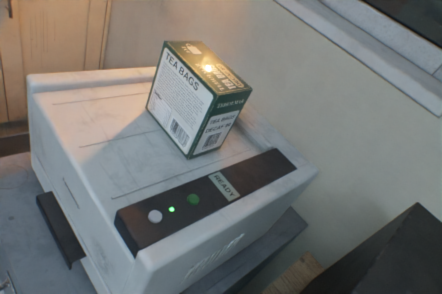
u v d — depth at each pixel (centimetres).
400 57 68.4
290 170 52.6
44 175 53.0
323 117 72.4
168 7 102.0
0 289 59.5
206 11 90.3
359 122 66.6
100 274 44.6
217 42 90.3
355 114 66.8
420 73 64.2
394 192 65.0
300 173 53.0
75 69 138.3
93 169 40.8
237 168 47.6
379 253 34.3
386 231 43.7
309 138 76.6
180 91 45.5
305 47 71.1
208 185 42.7
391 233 39.2
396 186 64.4
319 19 67.1
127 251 34.8
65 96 48.7
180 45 45.9
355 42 63.0
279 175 50.4
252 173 48.1
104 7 125.3
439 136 56.6
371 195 68.8
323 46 68.0
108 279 42.1
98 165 41.6
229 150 54.9
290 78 76.1
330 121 71.4
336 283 38.6
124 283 37.9
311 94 73.1
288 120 79.7
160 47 110.7
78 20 123.1
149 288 36.0
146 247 32.8
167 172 45.5
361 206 71.2
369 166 67.5
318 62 69.8
